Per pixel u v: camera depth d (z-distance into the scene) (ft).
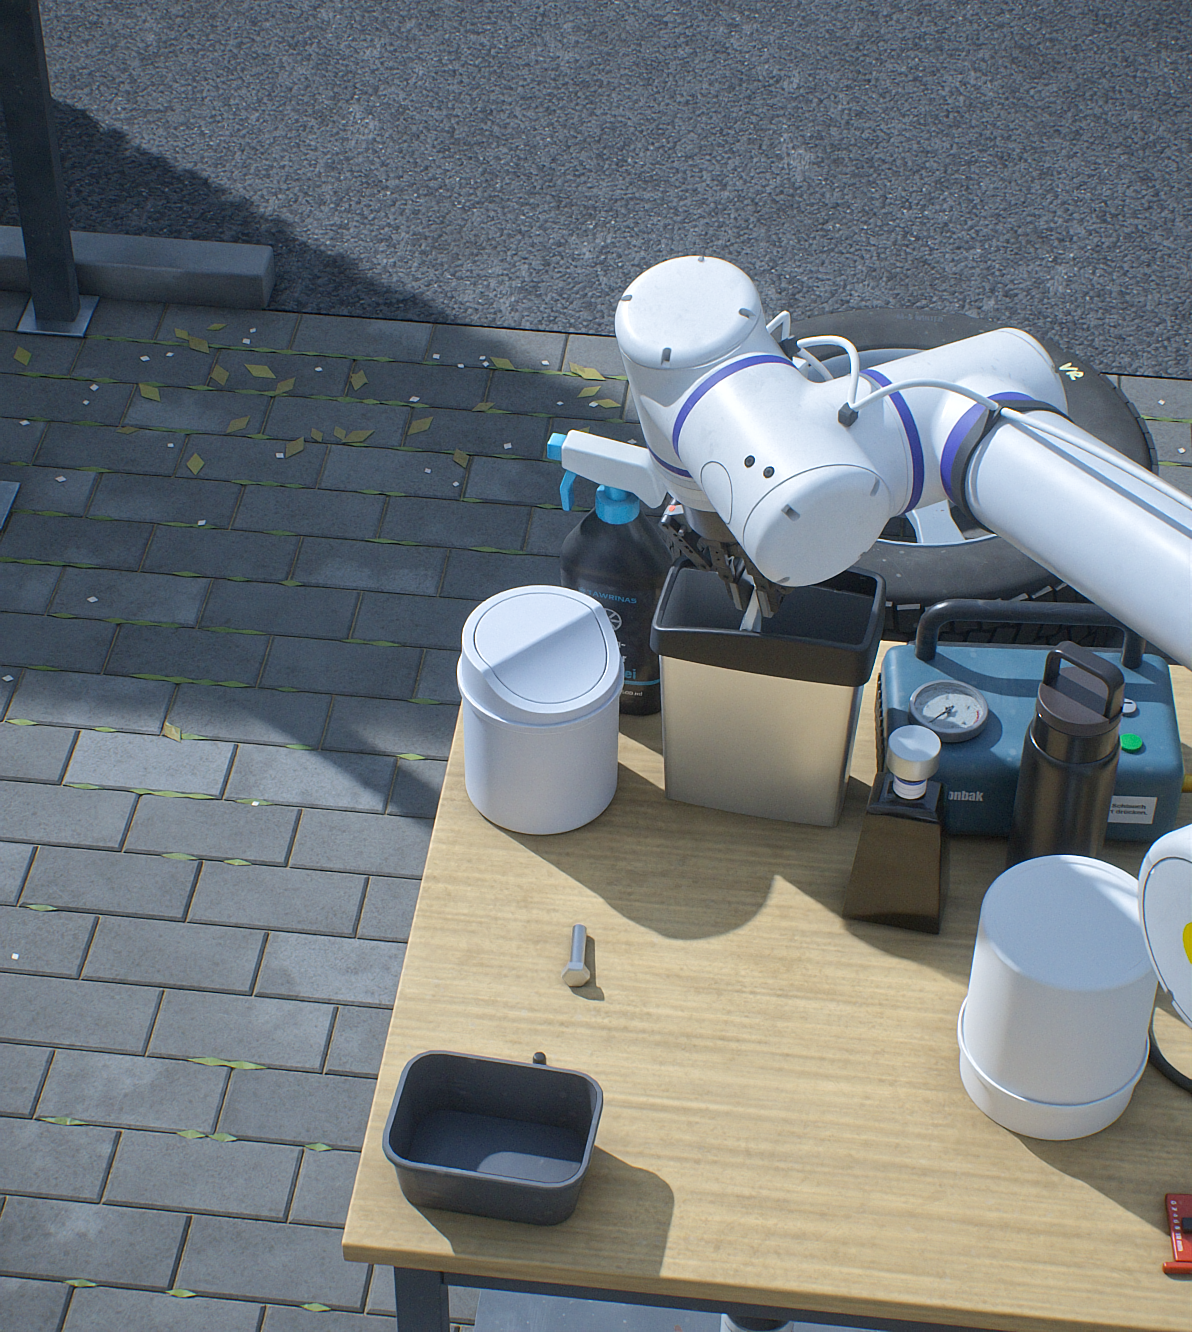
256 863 10.994
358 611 12.089
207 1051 10.290
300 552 12.363
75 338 13.518
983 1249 6.644
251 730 11.534
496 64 15.403
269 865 10.991
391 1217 6.698
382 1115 6.922
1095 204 14.430
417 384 13.267
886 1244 6.652
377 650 11.895
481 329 13.598
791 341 6.240
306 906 10.819
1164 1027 7.148
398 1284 6.892
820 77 15.326
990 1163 6.829
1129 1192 6.769
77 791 11.267
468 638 7.399
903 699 7.578
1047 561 5.804
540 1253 6.626
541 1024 7.139
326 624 12.015
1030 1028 6.633
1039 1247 6.650
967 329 12.538
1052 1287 6.567
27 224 13.227
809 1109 6.946
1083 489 5.706
